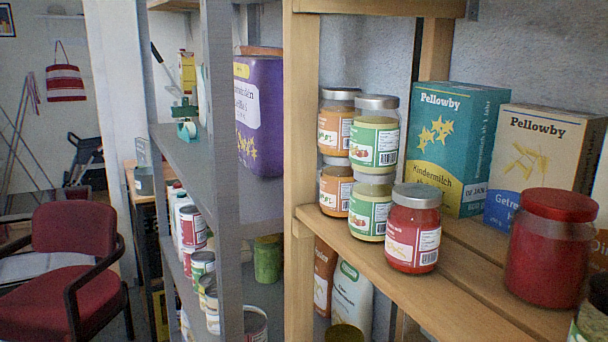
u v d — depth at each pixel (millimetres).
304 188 663
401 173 891
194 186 867
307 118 630
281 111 881
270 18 1407
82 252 2249
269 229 726
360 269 509
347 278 993
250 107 883
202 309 1159
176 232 1388
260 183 890
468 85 630
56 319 1876
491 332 385
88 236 2227
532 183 532
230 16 596
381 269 485
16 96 4111
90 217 2218
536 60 591
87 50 4268
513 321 409
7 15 3899
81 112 4399
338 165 590
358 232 543
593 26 520
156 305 2259
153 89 1420
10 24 3927
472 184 612
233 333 750
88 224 2223
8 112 4118
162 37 2573
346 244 542
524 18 599
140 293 2852
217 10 586
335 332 717
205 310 1152
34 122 4238
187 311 1159
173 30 2590
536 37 587
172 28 2584
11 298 2014
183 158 1058
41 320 1873
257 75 845
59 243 2225
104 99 2519
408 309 433
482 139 595
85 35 4224
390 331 939
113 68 2502
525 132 532
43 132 4297
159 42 2574
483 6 658
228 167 658
